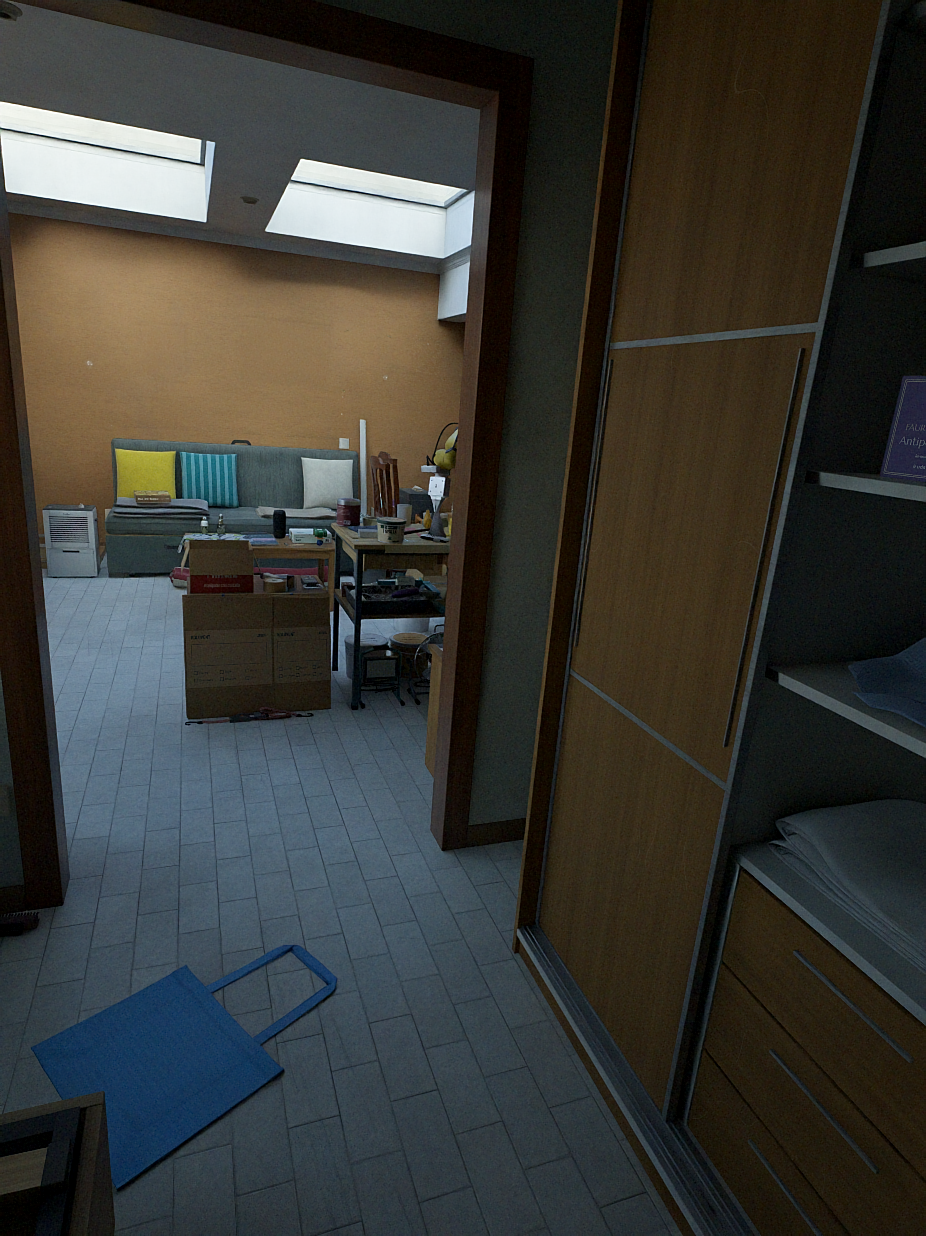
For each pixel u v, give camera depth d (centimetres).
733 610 115.2
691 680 125.5
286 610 312.8
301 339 592.7
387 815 246.2
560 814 172.8
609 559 149.1
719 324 116.3
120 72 277.0
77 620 418.3
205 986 169.9
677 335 126.3
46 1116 105.4
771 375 106.3
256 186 416.4
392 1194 129.1
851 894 108.0
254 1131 138.2
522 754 229.6
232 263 560.7
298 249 570.6
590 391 149.6
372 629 443.7
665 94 127.6
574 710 164.8
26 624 169.9
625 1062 149.3
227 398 587.1
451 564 211.8
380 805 252.0
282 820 238.7
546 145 178.7
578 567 160.2
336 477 598.4
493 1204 128.8
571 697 166.0
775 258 104.9
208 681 305.4
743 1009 121.3
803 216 100.0
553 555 212.6
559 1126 143.7
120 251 534.6
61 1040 153.1
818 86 97.1
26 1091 142.5
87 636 393.8
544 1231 125.2
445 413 650.1
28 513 166.0
